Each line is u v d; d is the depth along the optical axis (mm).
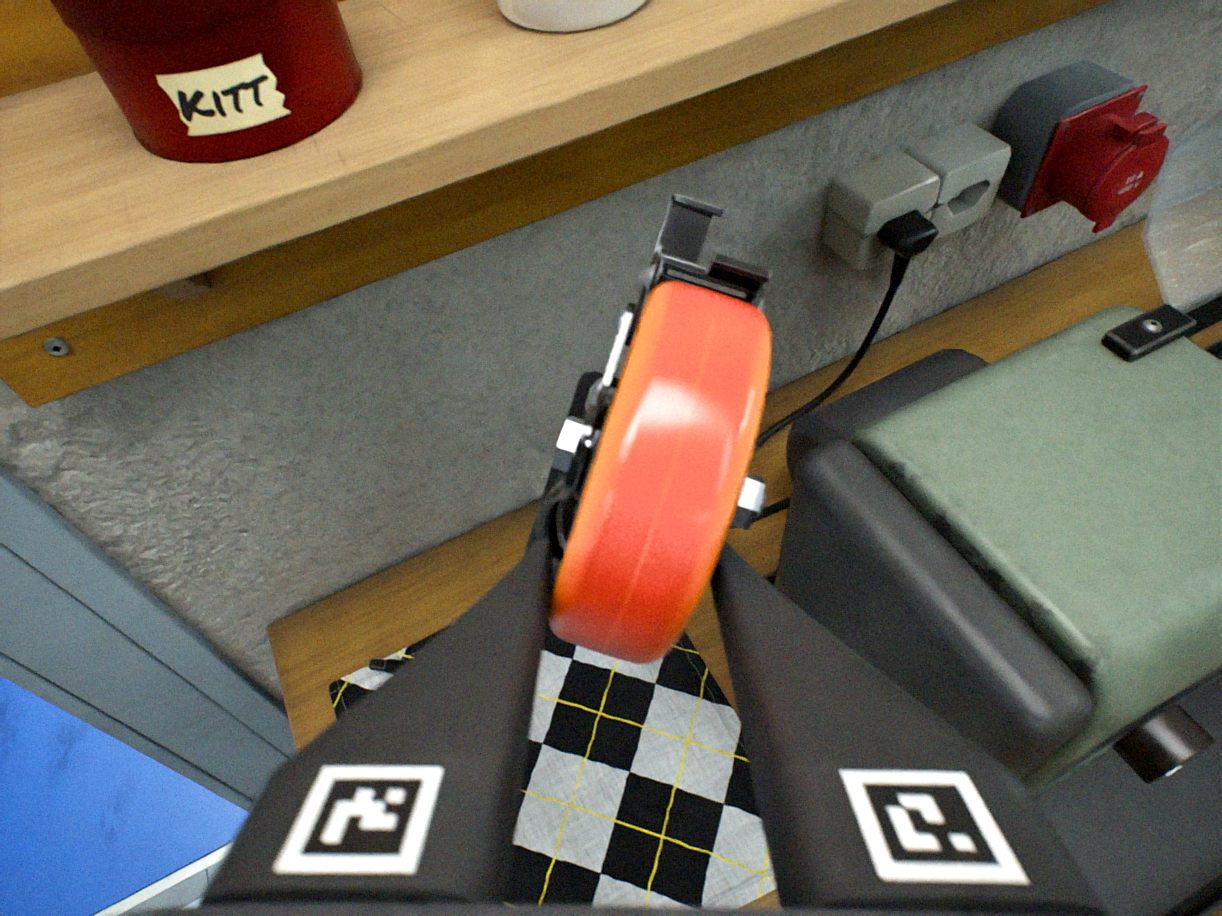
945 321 757
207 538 533
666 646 179
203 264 246
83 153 266
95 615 521
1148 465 341
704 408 162
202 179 250
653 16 292
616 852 494
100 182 254
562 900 481
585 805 513
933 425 365
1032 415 363
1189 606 303
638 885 482
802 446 531
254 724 698
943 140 583
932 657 327
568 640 192
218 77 235
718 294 193
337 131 261
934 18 482
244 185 245
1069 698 289
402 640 600
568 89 264
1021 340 733
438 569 636
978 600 315
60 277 229
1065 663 306
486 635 153
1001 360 394
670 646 180
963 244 709
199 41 227
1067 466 344
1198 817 478
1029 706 290
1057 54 590
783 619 157
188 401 452
